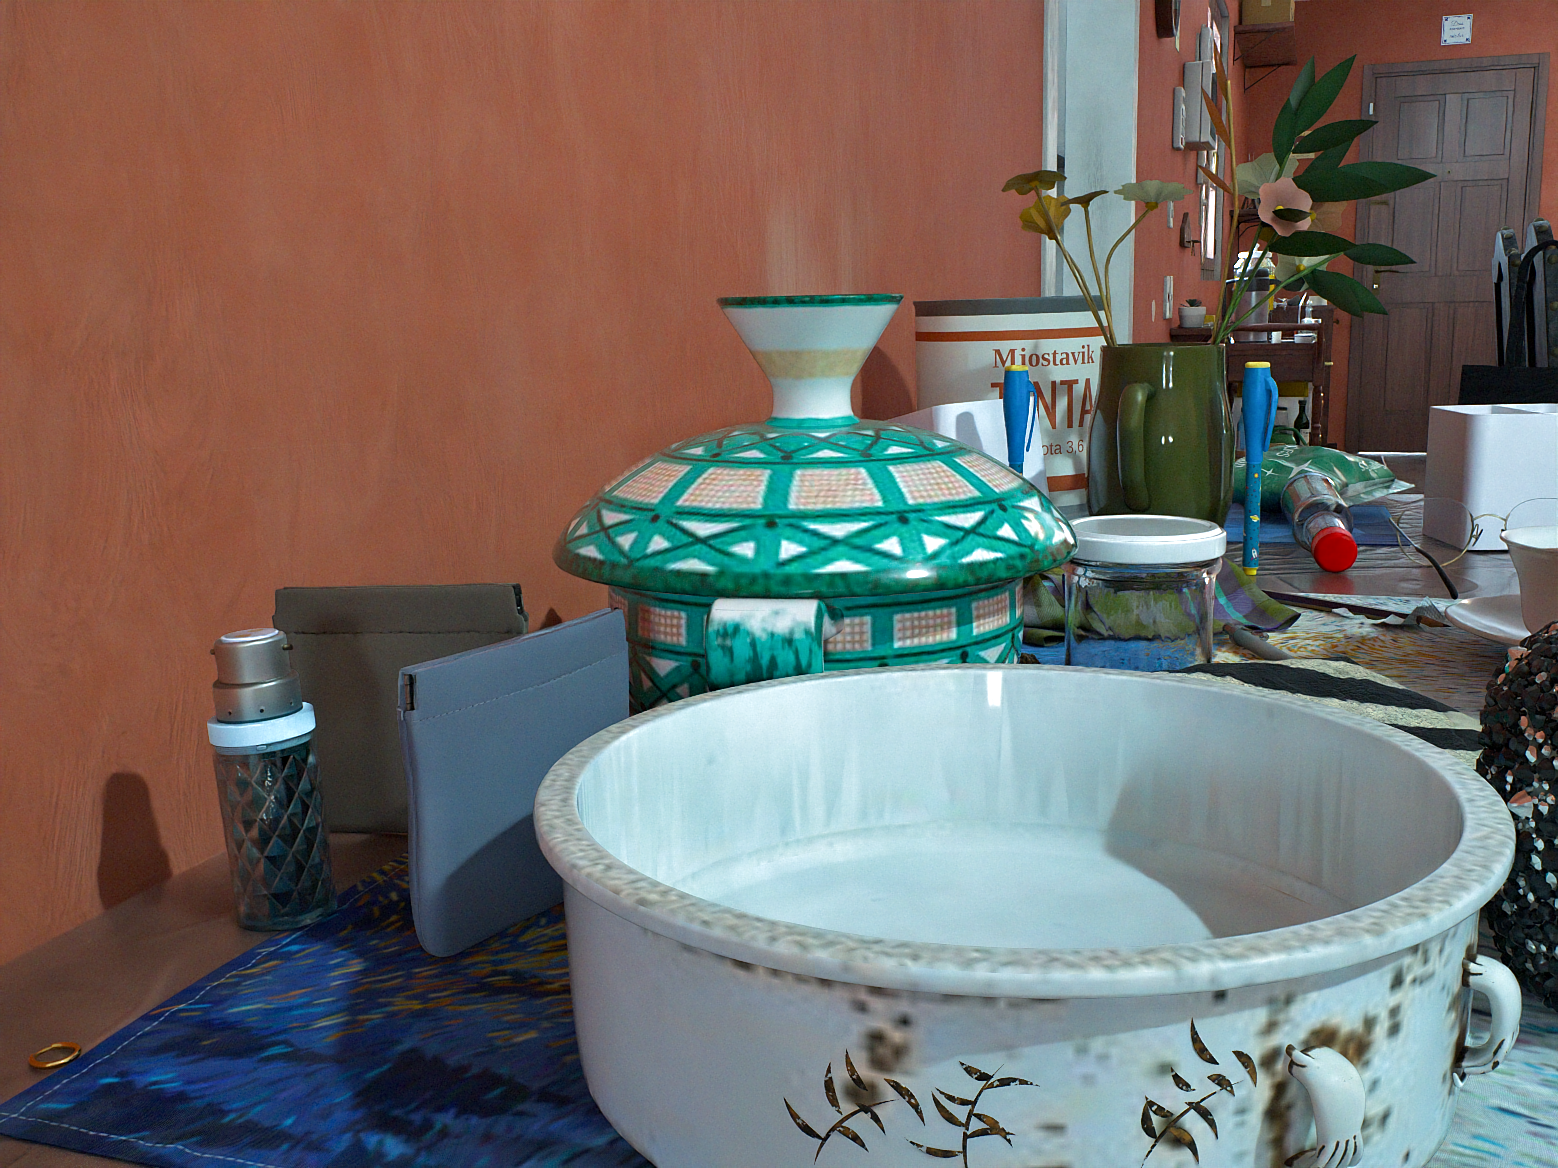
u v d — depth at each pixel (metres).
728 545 0.542
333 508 0.654
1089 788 0.503
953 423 1.117
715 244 1.059
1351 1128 0.292
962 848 0.509
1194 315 4.470
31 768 0.504
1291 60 7.923
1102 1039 0.289
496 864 0.471
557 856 0.346
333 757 0.578
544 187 0.822
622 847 0.438
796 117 1.213
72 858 0.523
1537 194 8.429
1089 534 0.690
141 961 0.474
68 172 0.509
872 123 1.419
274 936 0.488
